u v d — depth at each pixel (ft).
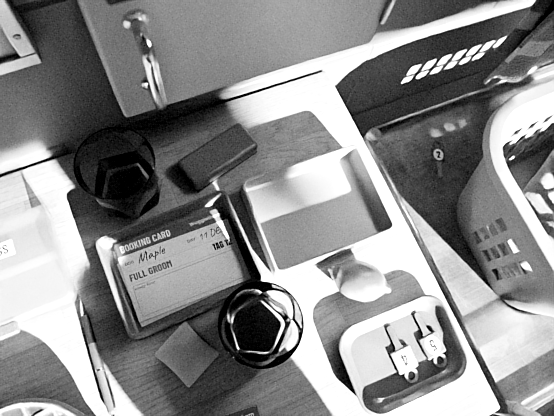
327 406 1.733
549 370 2.452
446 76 2.992
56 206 1.839
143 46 1.037
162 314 1.737
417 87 2.959
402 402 1.727
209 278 1.794
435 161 2.759
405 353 1.804
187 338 1.721
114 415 1.613
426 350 1.818
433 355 1.815
